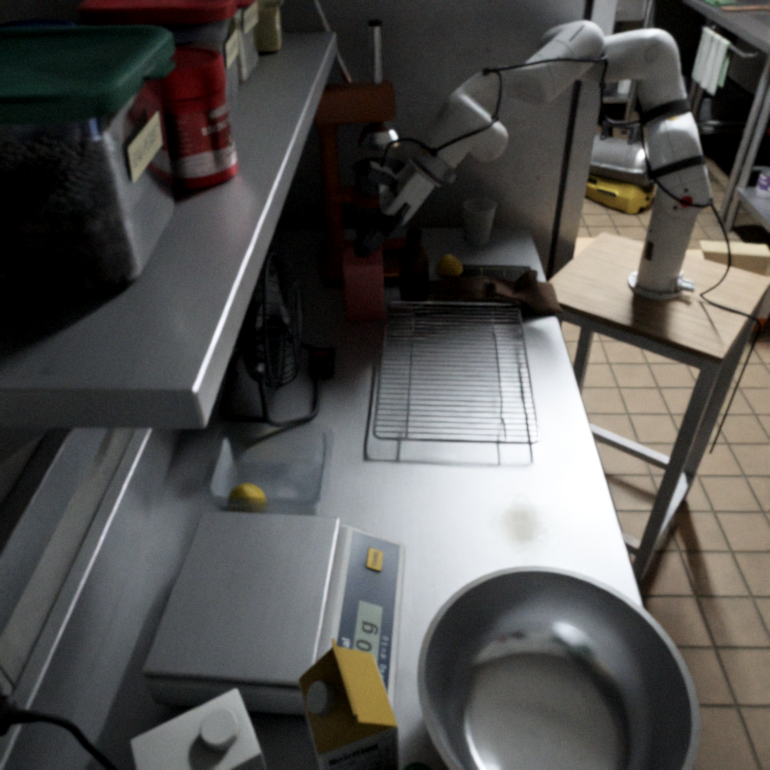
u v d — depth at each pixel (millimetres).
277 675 710
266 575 806
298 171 1682
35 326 436
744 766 1538
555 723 742
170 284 474
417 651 811
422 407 1157
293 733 739
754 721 1615
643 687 733
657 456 2115
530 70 1230
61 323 438
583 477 1025
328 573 807
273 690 716
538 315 1371
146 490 962
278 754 722
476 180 1684
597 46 1246
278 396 1186
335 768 564
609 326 1537
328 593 804
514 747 723
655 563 1968
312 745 613
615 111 5152
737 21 3425
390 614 810
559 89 1256
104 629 831
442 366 1245
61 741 729
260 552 832
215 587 795
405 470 1042
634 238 3538
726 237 1409
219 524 868
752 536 2036
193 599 783
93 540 824
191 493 1013
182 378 391
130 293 466
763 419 2438
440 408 1154
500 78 1180
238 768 536
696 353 1437
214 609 772
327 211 1434
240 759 537
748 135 3346
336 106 1286
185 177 592
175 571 906
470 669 778
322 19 1265
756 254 2856
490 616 794
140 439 962
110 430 905
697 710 646
